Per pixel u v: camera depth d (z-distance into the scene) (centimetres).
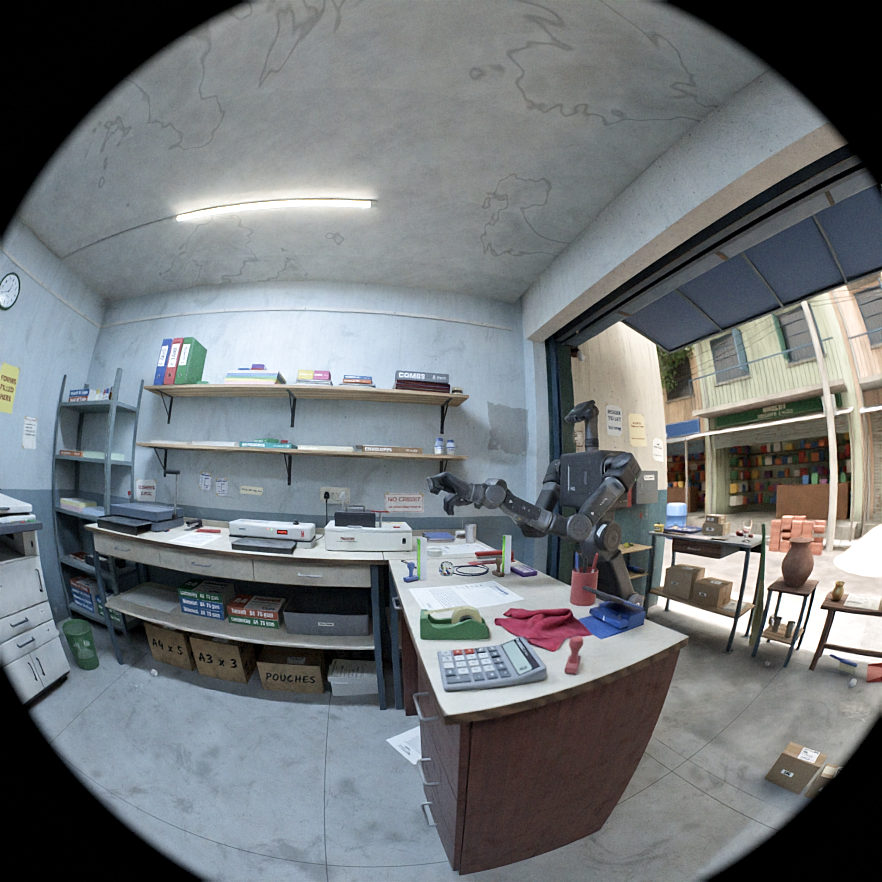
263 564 124.4
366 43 37.9
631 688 47.7
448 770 43.6
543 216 137.5
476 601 88.7
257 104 53.3
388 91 63.2
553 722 42.8
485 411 221.2
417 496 204.6
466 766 38.2
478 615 66.4
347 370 199.2
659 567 257.3
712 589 173.2
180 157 62.0
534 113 73.2
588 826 43.5
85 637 70.1
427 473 207.6
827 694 45.5
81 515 109.8
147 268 129.7
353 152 93.9
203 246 132.2
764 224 64.0
